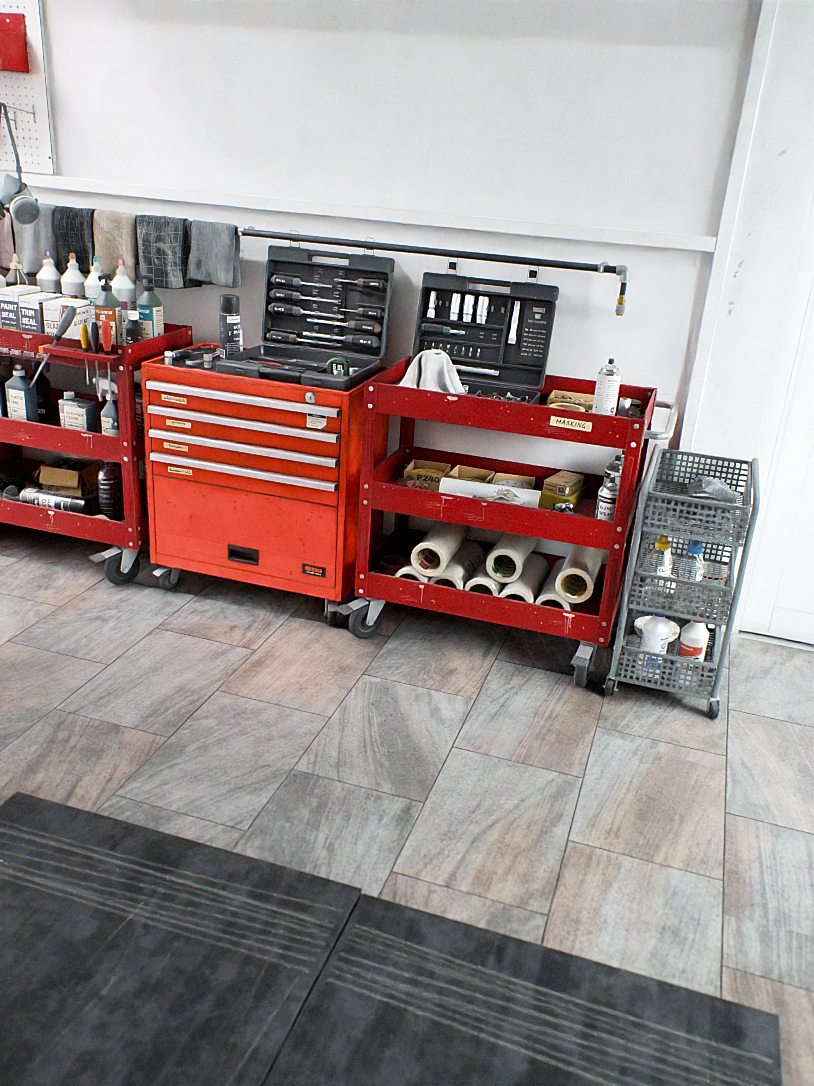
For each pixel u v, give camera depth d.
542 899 2.040
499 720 2.657
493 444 3.121
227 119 3.007
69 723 2.516
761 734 2.679
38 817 2.147
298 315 3.106
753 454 2.882
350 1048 1.660
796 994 1.857
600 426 2.555
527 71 2.698
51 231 3.233
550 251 2.851
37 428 3.134
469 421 2.662
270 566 3.063
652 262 2.776
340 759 2.446
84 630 2.972
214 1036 1.665
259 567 3.077
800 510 3.031
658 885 2.103
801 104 2.529
